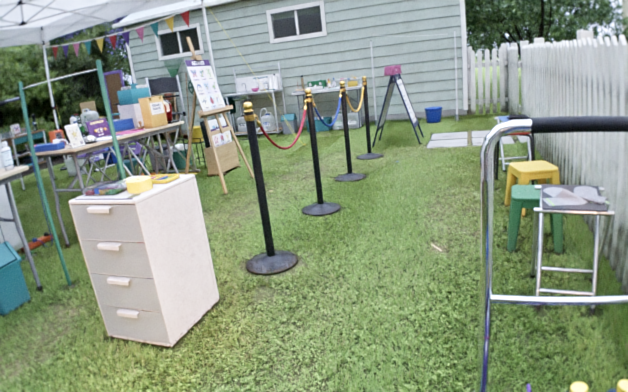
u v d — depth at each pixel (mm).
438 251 2302
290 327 1755
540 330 1552
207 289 1974
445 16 6656
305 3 7295
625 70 1528
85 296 2260
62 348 1782
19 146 7268
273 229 2928
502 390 1301
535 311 1662
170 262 1730
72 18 5806
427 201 3127
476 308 1760
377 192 3453
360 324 1734
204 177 4806
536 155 3859
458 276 2043
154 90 4523
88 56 8673
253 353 1629
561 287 1825
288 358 1596
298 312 1873
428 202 3122
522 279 1943
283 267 2309
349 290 2003
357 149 5350
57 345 1805
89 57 8685
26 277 2535
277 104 8038
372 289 2014
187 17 5183
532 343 1498
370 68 7291
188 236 1843
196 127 5446
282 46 7666
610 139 1833
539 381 1284
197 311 1900
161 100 3453
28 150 5593
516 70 5527
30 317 2067
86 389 1493
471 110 6963
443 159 4331
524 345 1469
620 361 1263
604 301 813
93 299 2222
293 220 3056
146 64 8713
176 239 1767
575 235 2225
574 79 2454
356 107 7564
